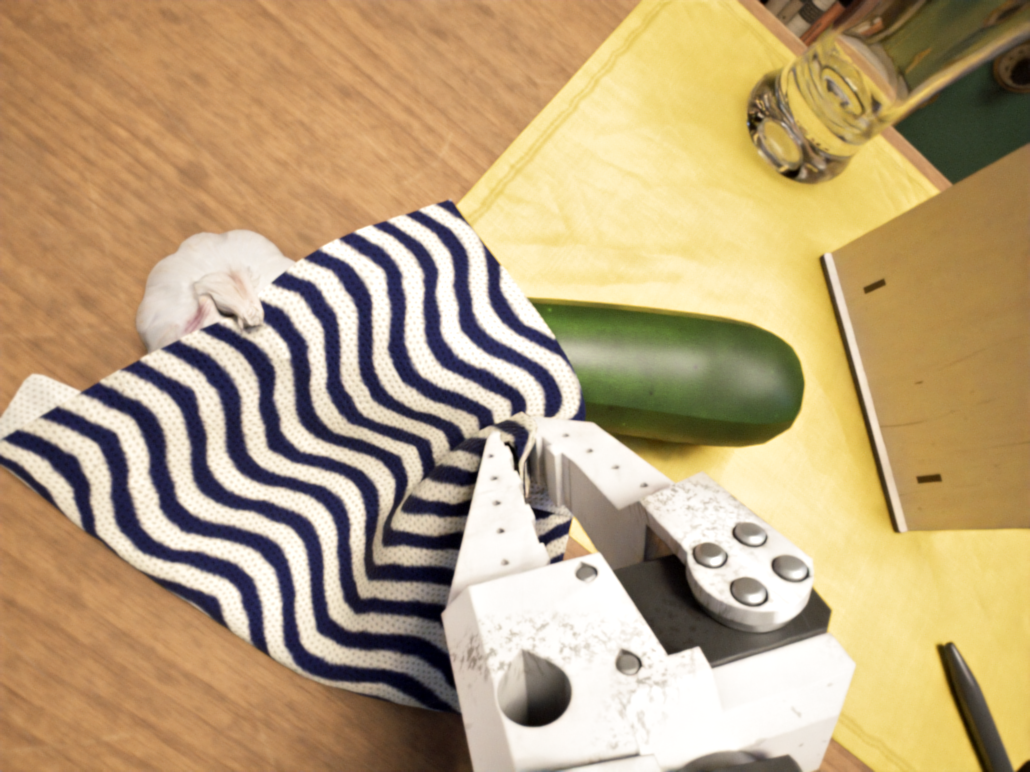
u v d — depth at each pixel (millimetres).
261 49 239
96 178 212
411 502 191
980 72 1193
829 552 267
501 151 261
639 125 284
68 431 170
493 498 155
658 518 128
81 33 220
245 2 241
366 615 192
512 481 160
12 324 196
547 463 173
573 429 177
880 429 284
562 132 270
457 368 191
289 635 193
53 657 181
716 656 110
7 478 187
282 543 201
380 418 198
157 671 188
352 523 211
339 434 201
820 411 281
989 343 234
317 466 204
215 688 192
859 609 266
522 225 255
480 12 272
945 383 252
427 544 186
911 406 268
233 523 194
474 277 199
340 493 210
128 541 180
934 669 271
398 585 188
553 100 273
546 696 114
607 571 122
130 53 224
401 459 210
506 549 138
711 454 260
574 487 168
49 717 178
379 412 196
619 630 111
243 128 230
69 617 185
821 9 1340
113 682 185
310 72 243
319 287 183
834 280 294
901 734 260
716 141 295
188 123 225
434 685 194
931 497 264
